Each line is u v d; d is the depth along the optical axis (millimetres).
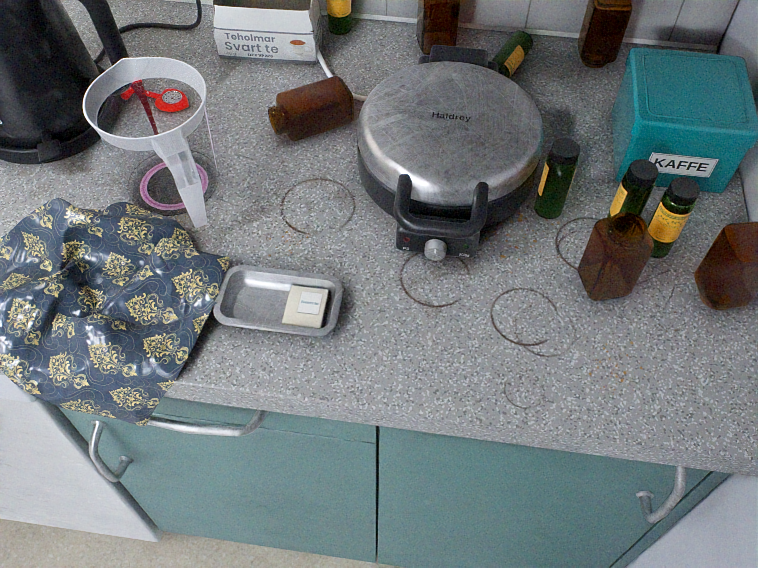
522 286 794
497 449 849
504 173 767
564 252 821
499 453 857
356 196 867
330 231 837
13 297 741
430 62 869
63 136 889
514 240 830
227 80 985
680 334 760
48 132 870
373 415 724
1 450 1081
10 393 879
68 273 769
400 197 751
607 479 875
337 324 766
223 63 1005
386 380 729
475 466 901
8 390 872
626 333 761
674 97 820
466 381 728
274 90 974
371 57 1013
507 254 819
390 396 719
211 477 1083
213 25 967
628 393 721
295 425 876
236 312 773
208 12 1070
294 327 743
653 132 805
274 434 909
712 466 709
